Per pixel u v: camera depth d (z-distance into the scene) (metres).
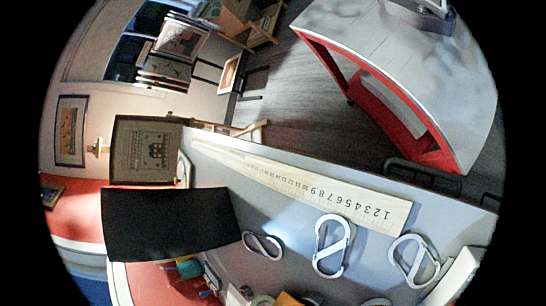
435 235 0.057
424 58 0.108
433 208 0.066
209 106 1.466
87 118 0.477
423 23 0.067
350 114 0.832
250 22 0.957
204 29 0.851
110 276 0.138
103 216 0.085
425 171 0.119
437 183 0.428
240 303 0.234
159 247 0.130
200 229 0.189
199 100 1.361
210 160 0.322
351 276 0.108
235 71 1.165
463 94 0.060
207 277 0.365
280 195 0.183
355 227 0.118
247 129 1.410
